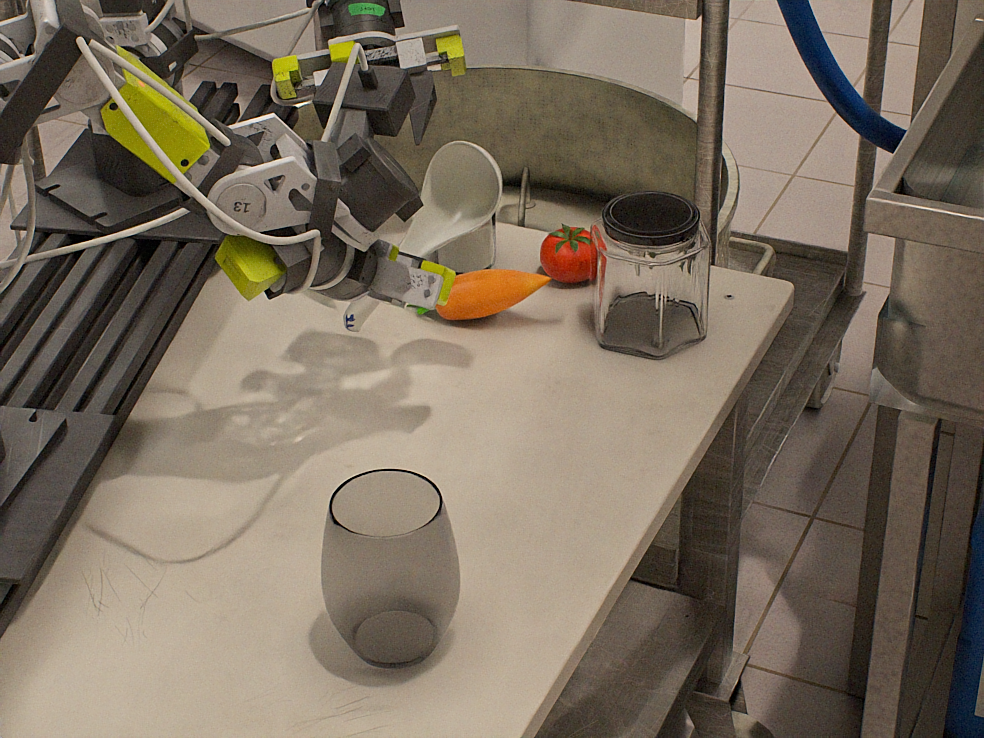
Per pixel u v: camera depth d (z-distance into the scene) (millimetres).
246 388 1619
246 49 3647
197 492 1497
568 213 2607
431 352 1659
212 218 1339
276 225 1357
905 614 1592
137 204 1783
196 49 1780
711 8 1692
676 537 2099
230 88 2027
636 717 1767
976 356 1427
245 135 1393
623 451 1530
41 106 1254
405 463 1523
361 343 1674
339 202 1361
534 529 1448
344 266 1427
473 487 1494
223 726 1278
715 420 1571
